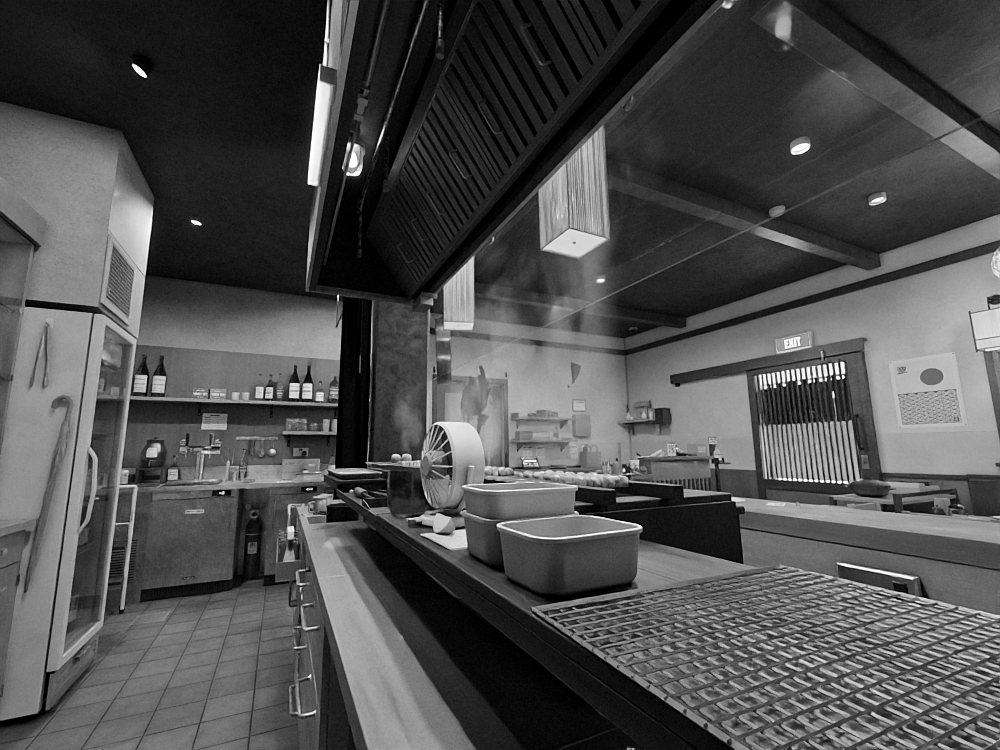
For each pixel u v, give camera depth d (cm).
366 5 82.4
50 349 209.1
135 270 262.4
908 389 365.0
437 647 68.9
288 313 470.6
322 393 461.4
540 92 115.0
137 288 271.5
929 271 357.3
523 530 44.3
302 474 399.1
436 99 146.3
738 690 22.0
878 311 386.7
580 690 26.7
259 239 352.1
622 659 24.8
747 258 395.5
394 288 248.6
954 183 285.3
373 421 290.4
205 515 363.9
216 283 442.9
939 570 52.3
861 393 389.5
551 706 52.8
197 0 165.6
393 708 52.7
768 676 22.8
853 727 19.0
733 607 33.4
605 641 27.7
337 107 106.5
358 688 57.2
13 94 208.1
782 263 406.9
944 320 347.4
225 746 173.0
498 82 123.3
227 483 382.2
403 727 49.1
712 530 66.4
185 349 425.2
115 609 326.1
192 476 411.4
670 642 26.8
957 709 20.2
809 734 18.0
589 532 46.8
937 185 287.3
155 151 248.3
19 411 201.3
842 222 333.6
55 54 187.5
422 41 136.4
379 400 289.5
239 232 340.6
